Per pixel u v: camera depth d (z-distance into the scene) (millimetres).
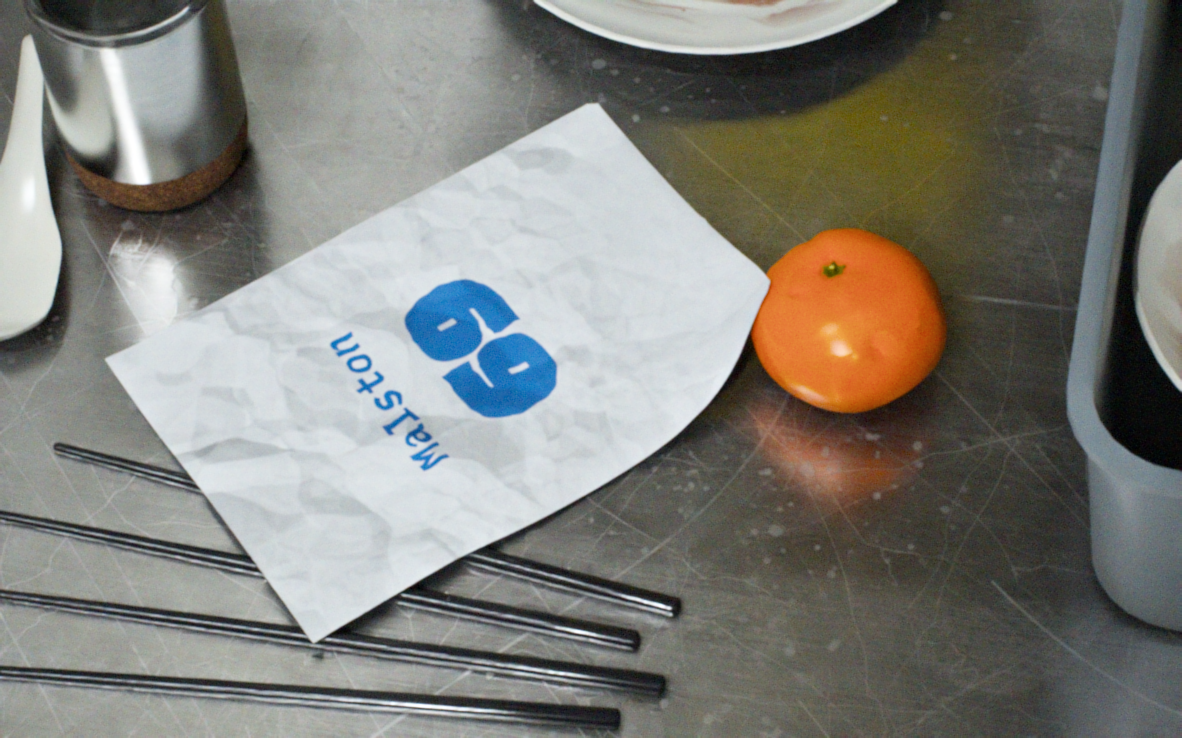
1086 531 1098
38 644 1089
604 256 1179
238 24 1261
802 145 1210
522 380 1146
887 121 1215
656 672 1072
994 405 1132
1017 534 1099
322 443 1132
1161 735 1048
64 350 1166
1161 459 1112
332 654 1082
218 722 1067
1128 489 998
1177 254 1103
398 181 1208
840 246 1121
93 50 1125
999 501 1107
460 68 1242
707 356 1137
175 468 1132
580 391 1142
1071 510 1104
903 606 1083
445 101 1232
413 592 1088
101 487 1128
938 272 1170
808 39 1214
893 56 1235
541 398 1141
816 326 1101
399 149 1218
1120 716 1053
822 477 1117
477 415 1138
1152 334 1059
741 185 1199
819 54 1238
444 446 1129
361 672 1077
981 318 1156
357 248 1186
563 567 1099
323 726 1065
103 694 1076
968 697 1060
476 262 1181
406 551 1097
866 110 1219
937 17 1247
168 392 1150
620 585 1086
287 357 1158
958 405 1133
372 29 1256
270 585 1100
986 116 1215
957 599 1084
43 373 1160
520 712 1057
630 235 1185
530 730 1060
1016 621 1077
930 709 1058
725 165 1206
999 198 1190
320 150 1219
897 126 1214
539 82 1236
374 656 1080
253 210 1203
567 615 1087
